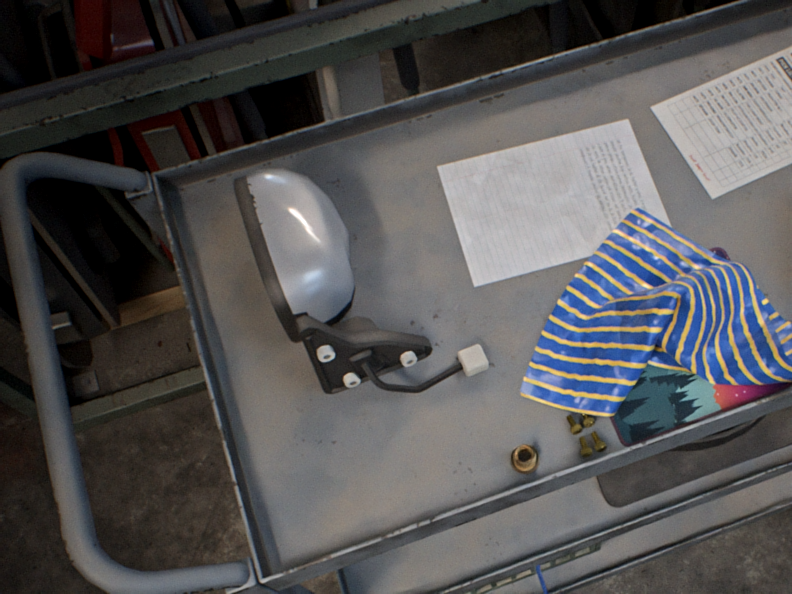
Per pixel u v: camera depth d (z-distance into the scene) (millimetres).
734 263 890
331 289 804
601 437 847
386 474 832
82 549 672
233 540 1683
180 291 1787
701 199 938
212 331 878
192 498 1709
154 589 696
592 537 1135
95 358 1804
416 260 909
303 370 866
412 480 830
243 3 2119
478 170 946
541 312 891
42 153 818
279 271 779
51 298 1494
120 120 1094
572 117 971
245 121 1475
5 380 1516
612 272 897
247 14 1993
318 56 1116
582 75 991
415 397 858
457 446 842
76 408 1720
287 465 833
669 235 917
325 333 751
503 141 959
